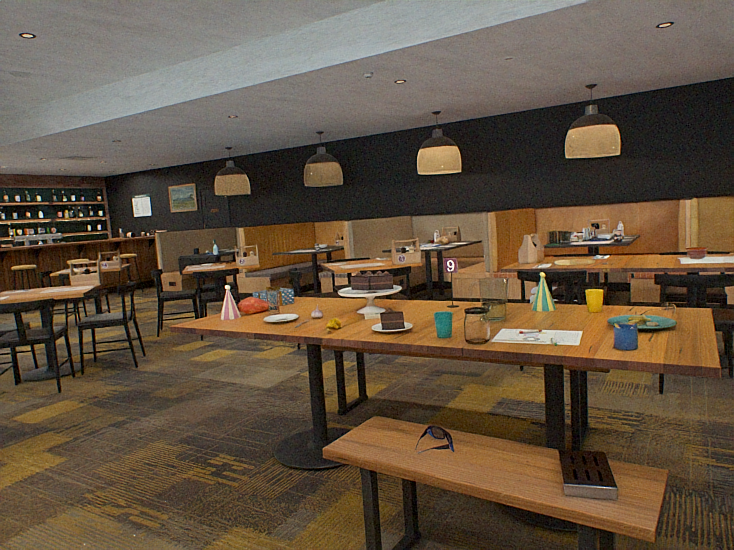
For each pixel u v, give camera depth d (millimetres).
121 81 6392
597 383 3611
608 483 1417
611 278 7110
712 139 6804
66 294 4452
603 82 6394
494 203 8340
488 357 1844
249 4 4421
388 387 3818
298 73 5077
